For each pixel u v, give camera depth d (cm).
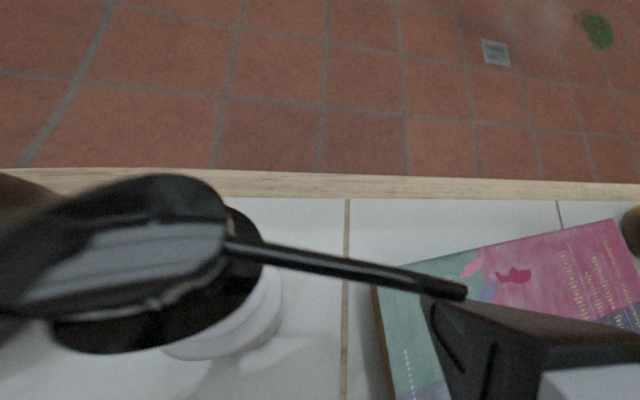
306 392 23.5
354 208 29.7
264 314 15.4
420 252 30.2
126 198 6.4
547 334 6.9
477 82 145.1
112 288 5.9
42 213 6.1
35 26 97.0
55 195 18.4
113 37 100.7
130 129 92.4
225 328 12.5
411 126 124.3
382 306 23.3
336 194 29.8
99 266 6.0
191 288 6.7
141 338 8.2
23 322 8.2
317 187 29.5
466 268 26.6
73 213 6.2
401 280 7.7
